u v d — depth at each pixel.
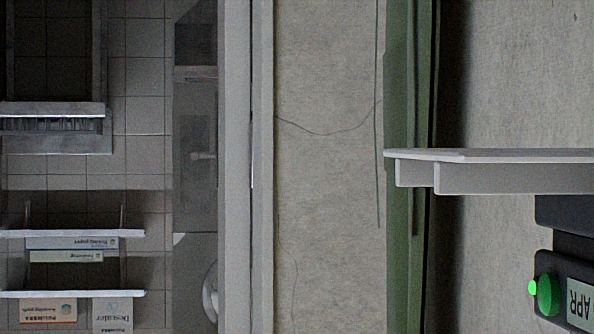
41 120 6.934
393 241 1.664
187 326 4.183
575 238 0.548
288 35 1.859
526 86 1.299
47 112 6.274
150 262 7.032
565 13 1.167
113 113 6.996
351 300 1.875
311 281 1.870
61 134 6.374
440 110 1.725
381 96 1.872
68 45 6.968
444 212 1.701
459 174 0.487
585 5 1.110
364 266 1.875
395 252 1.659
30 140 6.931
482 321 1.489
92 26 6.311
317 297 1.871
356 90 1.868
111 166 7.002
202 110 4.170
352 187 1.871
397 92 1.634
